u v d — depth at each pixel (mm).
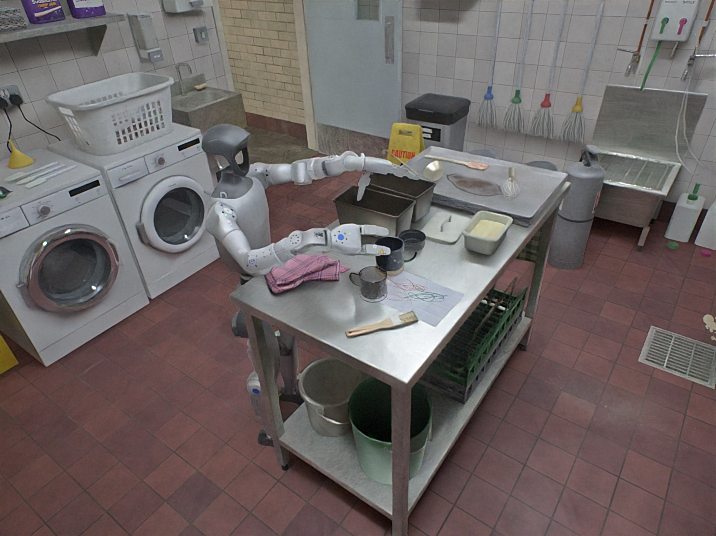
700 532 1731
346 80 4048
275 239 3434
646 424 2085
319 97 4320
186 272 3066
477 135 3852
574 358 2401
